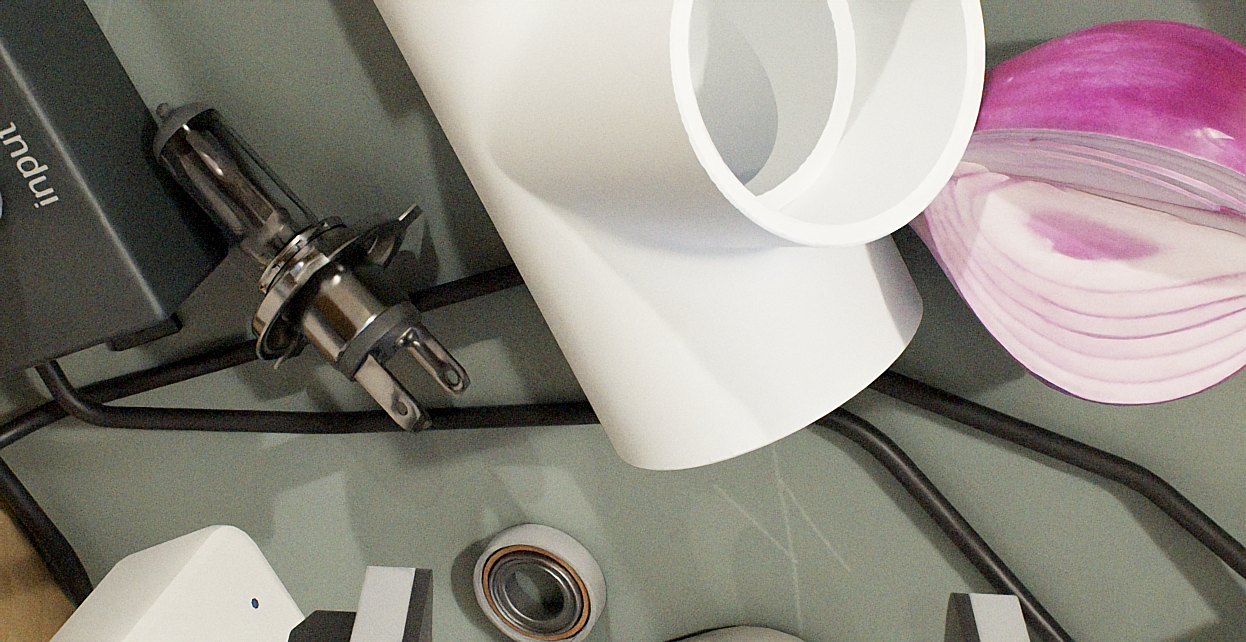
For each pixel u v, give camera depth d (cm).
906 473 60.8
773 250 52.7
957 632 28.9
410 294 63.4
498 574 66.3
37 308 63.6
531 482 65.4
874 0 52.6
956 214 52.3
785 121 54.3
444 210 62.5
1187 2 53.8
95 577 72.1
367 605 28.5
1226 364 51.5
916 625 63.5
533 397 64.2
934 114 51.3
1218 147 49.0
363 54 61.2
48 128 61.0
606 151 49.8
